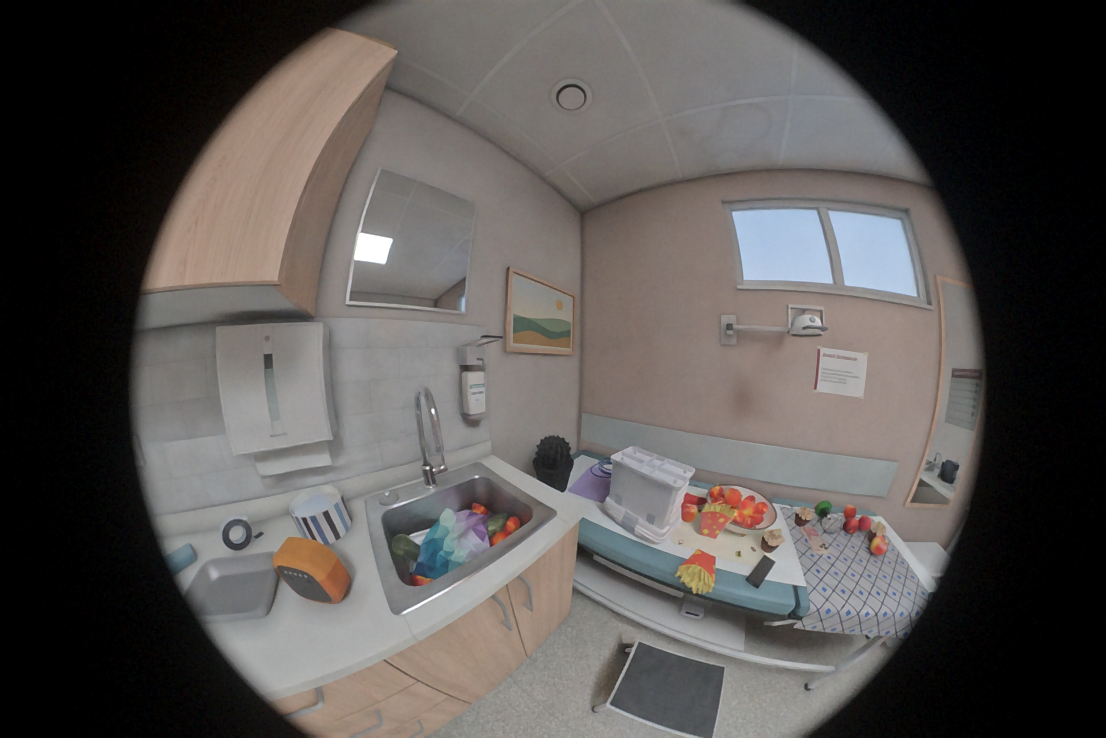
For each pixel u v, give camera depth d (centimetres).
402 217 43.6
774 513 46.3
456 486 60.4
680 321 94.2
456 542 44.3
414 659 14.1
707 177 65.0
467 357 65.1
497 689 30.4
